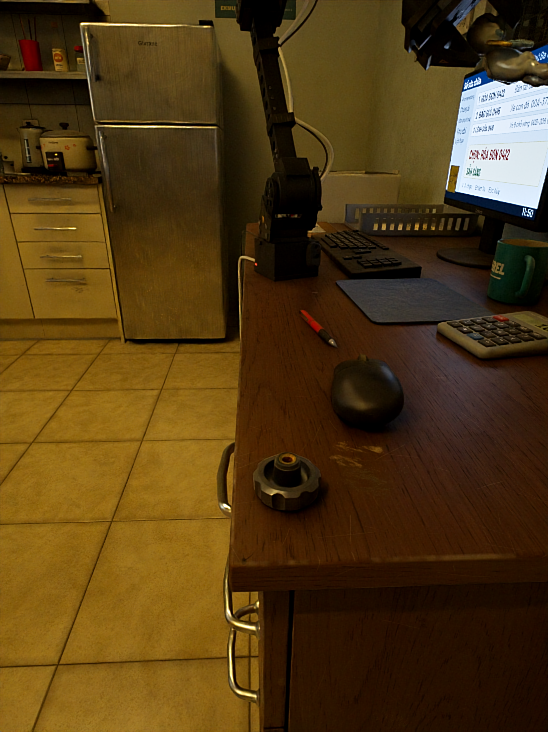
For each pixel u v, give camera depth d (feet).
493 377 1.539
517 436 1.216
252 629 1.670
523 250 2.173
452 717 1.155
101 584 3.580
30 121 8.061
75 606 3.404
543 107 2.402
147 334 7.904
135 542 3.969
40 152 7.510
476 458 1.125
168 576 3.653
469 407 1.354
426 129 5.634
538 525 0.923
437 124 5.302
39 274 7.485
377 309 2.166
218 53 7.027
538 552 0.861
